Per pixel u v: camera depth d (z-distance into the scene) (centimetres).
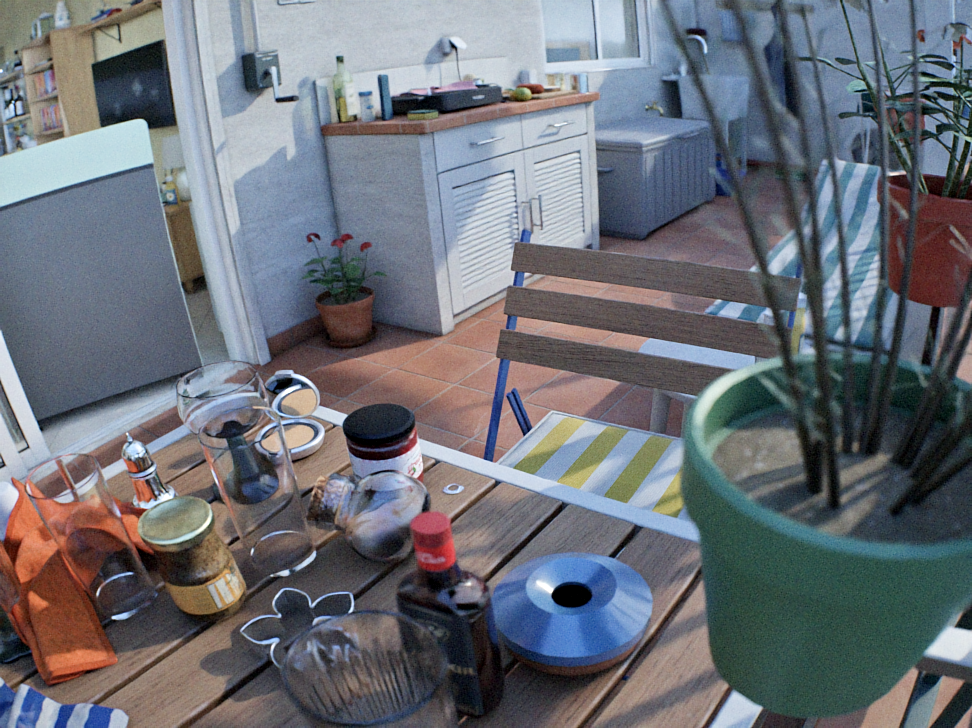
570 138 310.6
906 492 22.6
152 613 53.6
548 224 313.8
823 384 20.1
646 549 58.2
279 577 58.9
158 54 310.2
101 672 47.1
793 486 26.2
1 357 186.9
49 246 201.8
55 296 209.5
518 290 114.6
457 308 276.5
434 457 73.7
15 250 195.3
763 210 420.8
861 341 171.2
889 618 20.6
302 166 255.8
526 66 347.6
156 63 314.5
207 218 234.3
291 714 44.3
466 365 249.9
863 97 343.2
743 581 23.8
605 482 105.9
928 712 40.5
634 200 359.1
